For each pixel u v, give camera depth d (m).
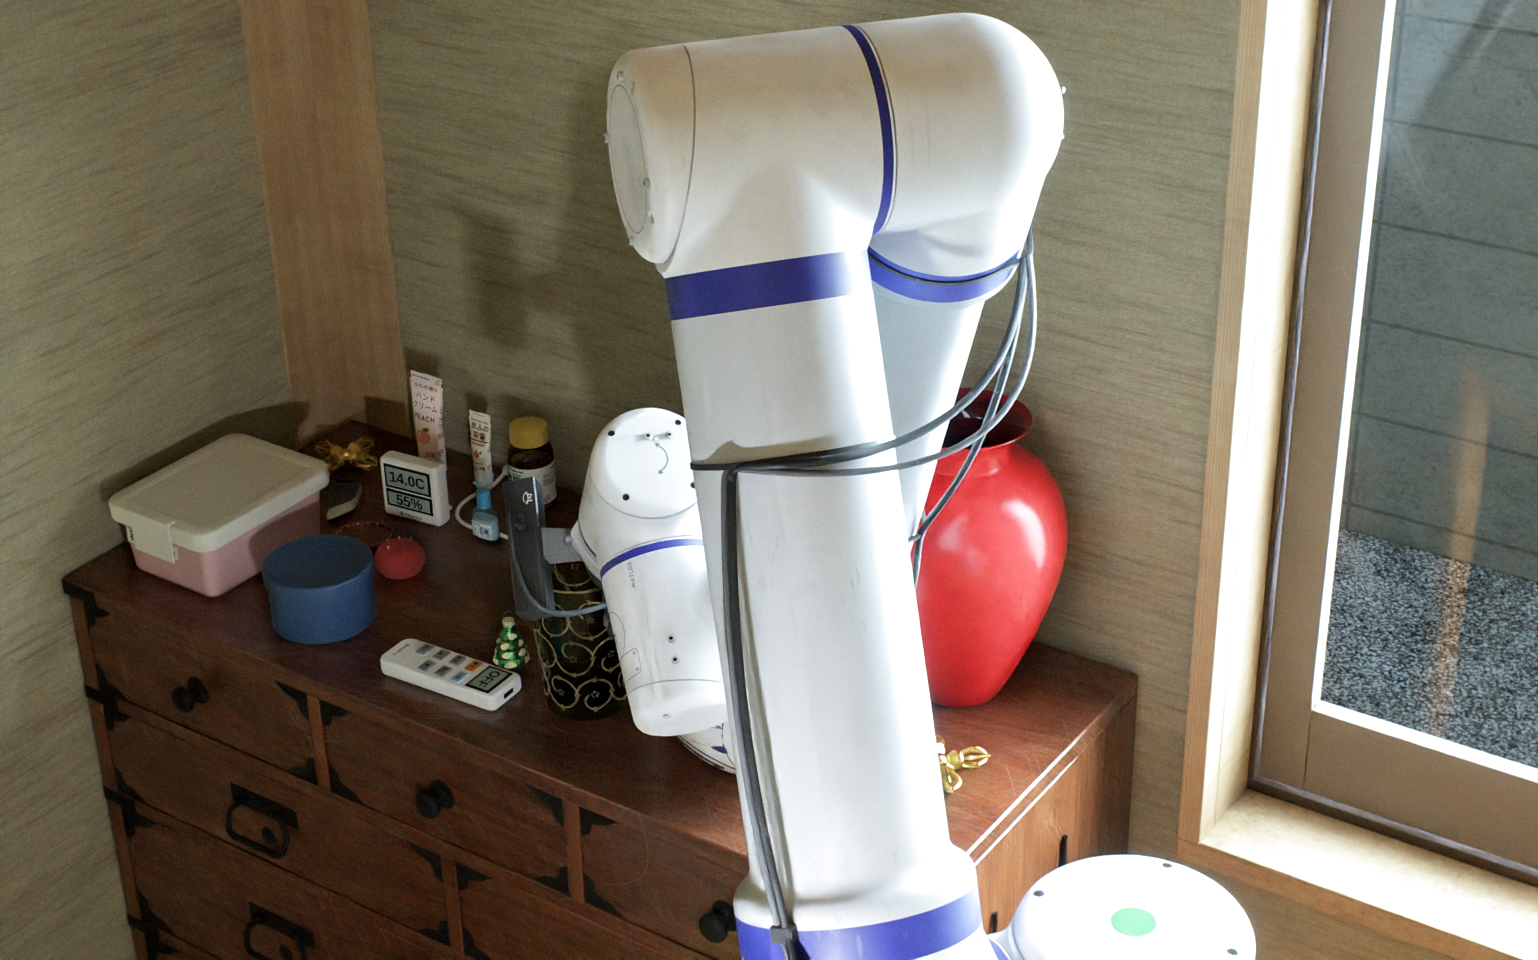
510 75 2.498
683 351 1.431
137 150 2.481
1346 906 2.236
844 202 1.415
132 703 2.561
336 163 2.703
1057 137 1.466
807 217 1.396
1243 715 2.328
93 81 2.408
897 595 1.431
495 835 2.274
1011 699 2.283
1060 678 2.315
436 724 2.263
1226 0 1.986
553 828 2.217
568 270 2.564
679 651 1.847
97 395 2.519
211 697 2.465
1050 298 2.211
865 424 1.418
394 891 2.412
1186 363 2.153
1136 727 2.359
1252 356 2.090
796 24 2.255
